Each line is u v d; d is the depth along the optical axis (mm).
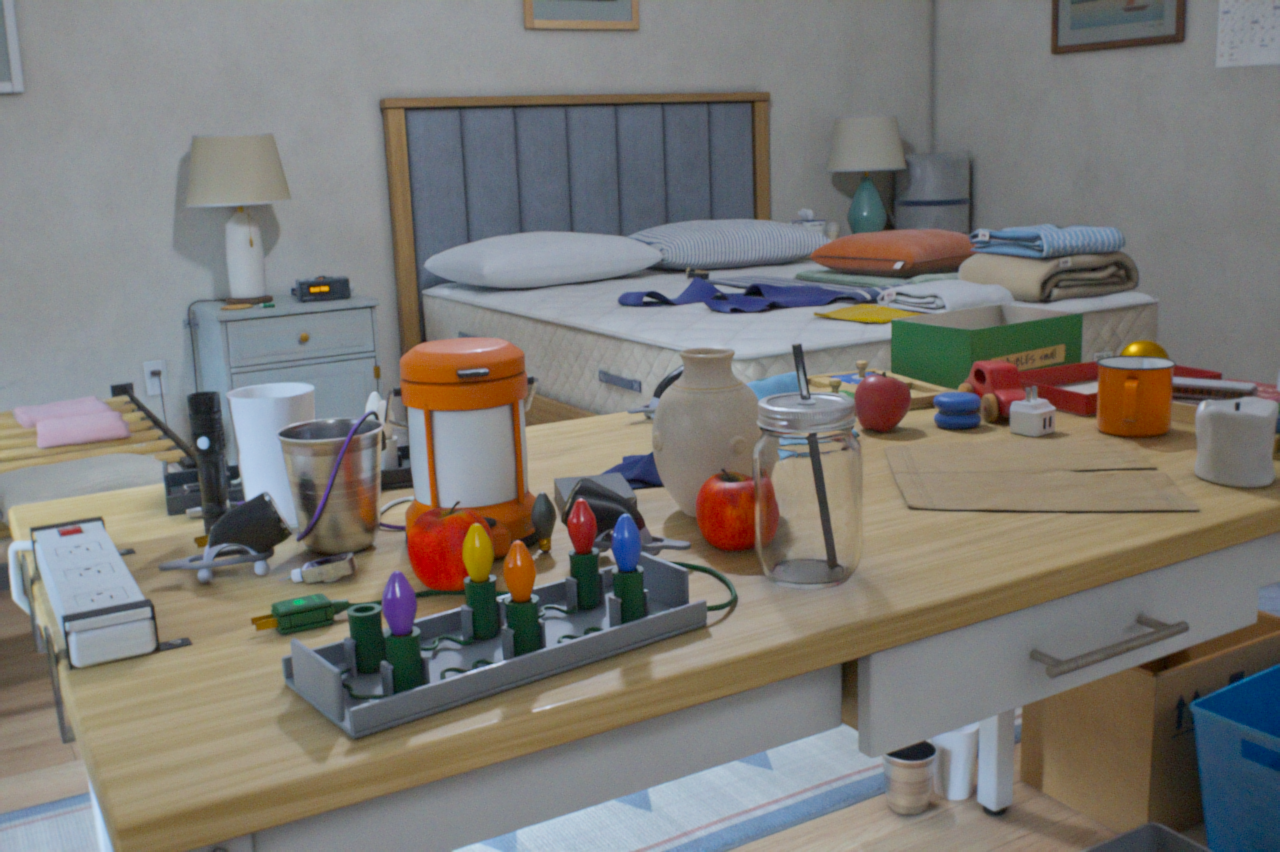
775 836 2002
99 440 3369
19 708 2570
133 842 657
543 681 814
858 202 5346
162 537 1158
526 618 821
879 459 1344
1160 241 4803
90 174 4031
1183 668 1892
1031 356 1730
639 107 4923
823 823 2034
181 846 670
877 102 5586
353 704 777
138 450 3286
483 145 4620
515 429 1068
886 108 5616
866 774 2177
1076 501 1151
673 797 2126
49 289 4025
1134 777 1922
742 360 2899
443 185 4567
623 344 3281
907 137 5704
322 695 767
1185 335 4765
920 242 3947
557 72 4794
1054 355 1756
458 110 4575
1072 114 5078
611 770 859
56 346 4063
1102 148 4975
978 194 5586
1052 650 1026
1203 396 1464
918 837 1981
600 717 793
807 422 928
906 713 952
